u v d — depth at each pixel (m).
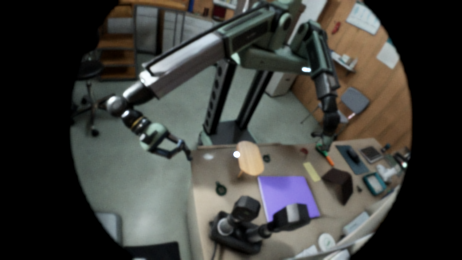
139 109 1.578
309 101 2.941
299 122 2.495
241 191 0.525
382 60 1.739
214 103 1.104
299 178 0.639
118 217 0.830
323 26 2.595
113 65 1.616
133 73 1.887
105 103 1.466
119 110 0.379
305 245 0.448
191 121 1.712
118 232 0.761
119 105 0.380
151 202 1.008
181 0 2.210
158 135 0.421
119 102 0.380
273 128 2.133
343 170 0.791
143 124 0.406
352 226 0.520
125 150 1.206
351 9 2.058
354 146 1.029
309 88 2.943
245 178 0.567
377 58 1.801
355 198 0.667
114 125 1.331
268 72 1.106
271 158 0.685
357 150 1.003
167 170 1.222
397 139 1.600
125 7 1.264
